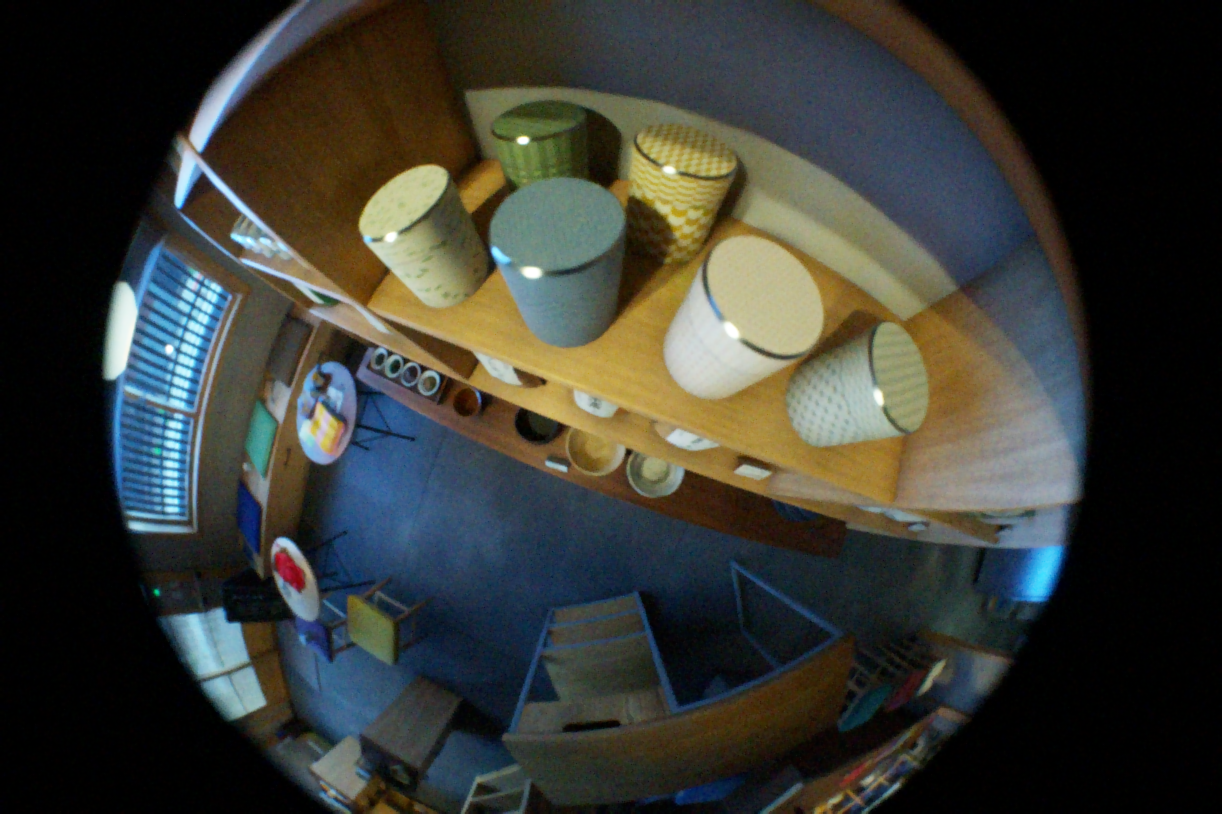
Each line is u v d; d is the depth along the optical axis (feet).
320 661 3.658
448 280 0.681
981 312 0.386
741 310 0.434
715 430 0.719
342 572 4.456
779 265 0.457
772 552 4.746
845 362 0.503
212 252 1.720
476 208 0.868
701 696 4.024
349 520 4.743
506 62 0.502
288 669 3.215
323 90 0.233
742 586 4.614
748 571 4.066
